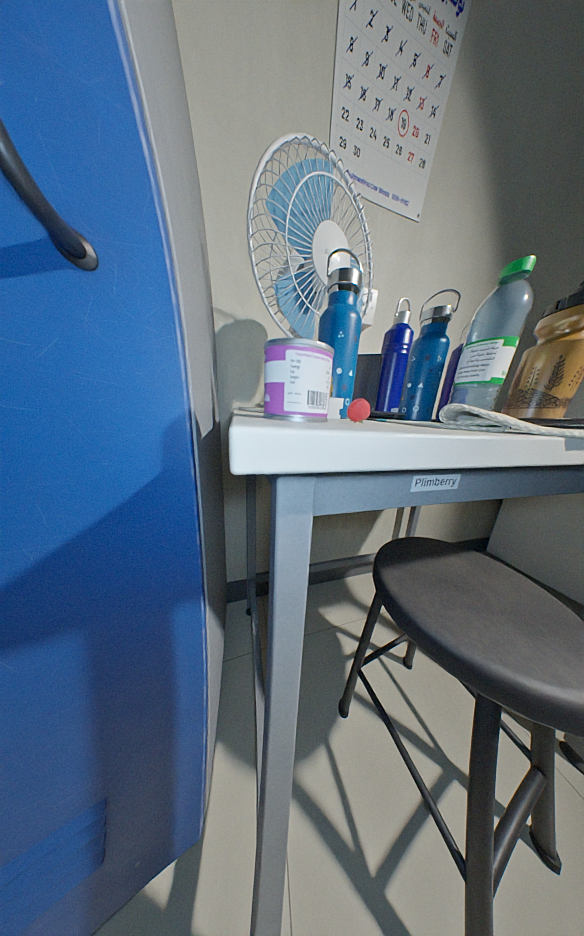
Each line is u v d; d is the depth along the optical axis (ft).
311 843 1.466
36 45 0.532
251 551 2.406
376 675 2.166
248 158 1.758
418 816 1.577
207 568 1.035
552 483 0.899
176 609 0.928
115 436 0.696
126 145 0.575
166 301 0.648
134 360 0.660
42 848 1.021
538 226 2.680
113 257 0.601
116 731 0.997
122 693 0.957
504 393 3.288
